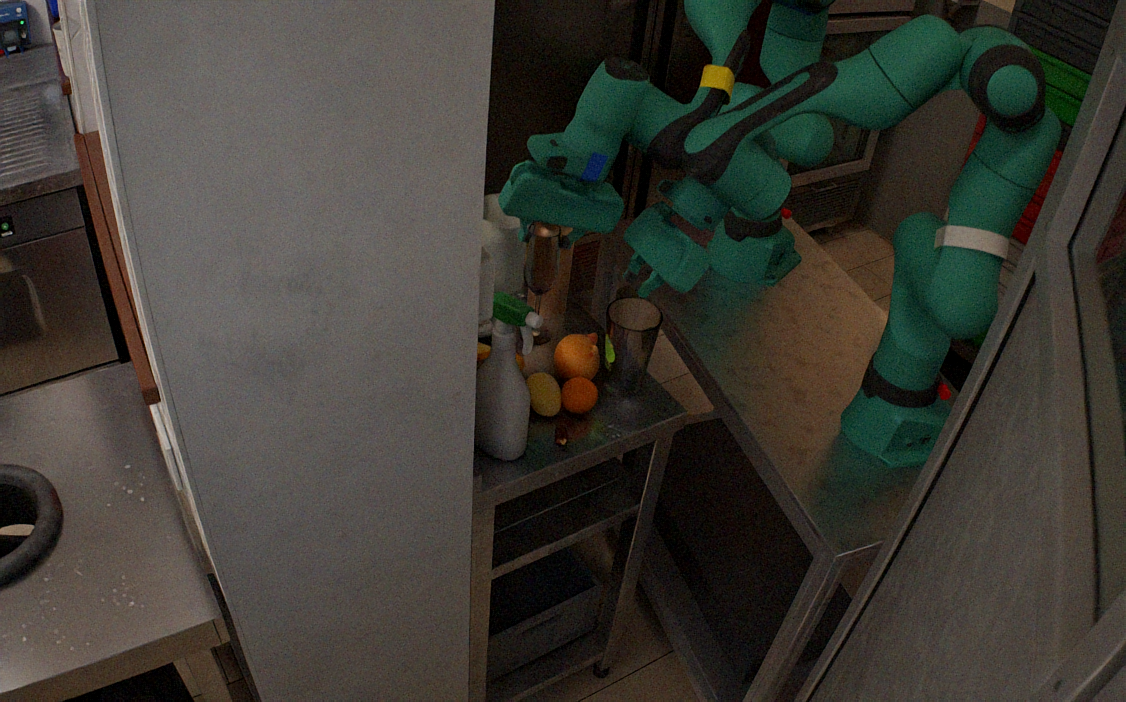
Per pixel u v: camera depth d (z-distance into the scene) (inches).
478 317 40.69
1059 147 73.27
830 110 44.73
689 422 95.44
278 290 32.56
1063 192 28.39
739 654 69.51
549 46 88.63
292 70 27.76
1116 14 26.68
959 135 126.25
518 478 49.72
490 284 39.90
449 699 59.70
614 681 75.78
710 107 51.04
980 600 24.36
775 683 58.62
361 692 52.71
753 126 45.97
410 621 50.88
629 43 94.11
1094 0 65.46
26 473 44.39
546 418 53.85
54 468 46.11
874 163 142.55
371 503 42.70
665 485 82.31
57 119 79.65
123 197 26.74
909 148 135.32
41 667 36.19
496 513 58.40
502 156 93.82
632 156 104.67
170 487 46.34
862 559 50.83
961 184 46.31
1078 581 16.90
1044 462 21.20
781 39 59.23
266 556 40.63
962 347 88.88
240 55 26.39
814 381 61.69
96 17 22.91
